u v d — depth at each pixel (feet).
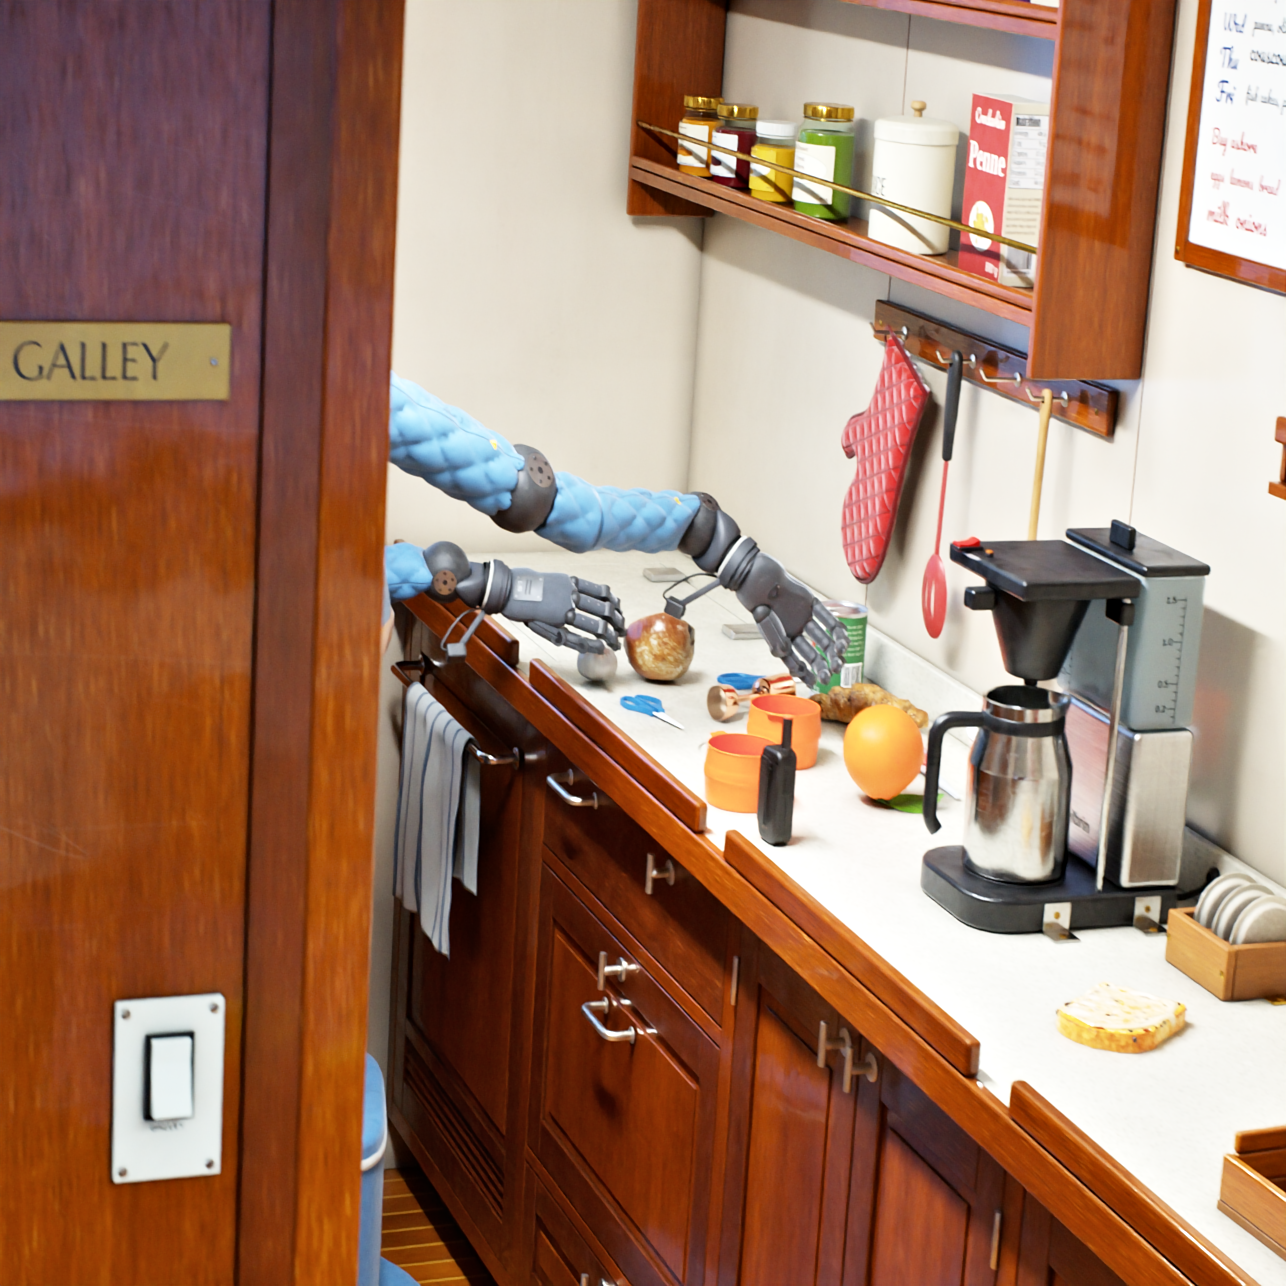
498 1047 13.697
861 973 9.591
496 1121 13.757
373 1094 12.466
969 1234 9.240
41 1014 5.107
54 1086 5.146
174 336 4.905
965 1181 9.216
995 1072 9.003
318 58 4.881
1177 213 10.632
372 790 5.210
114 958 5.131
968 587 10.138
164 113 4.825
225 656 5.076
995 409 12.087
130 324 4.874
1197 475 10.644
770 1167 10.697
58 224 4.805
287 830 5.177
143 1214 5.262
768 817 10.888
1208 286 10.541
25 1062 5.117
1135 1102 8.857
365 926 5.265
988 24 11.057
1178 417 10.756
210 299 4.923
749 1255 10.906
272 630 5.082
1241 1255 7.921
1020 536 11.915
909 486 12.856
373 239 4.979
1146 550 10.259
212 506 5.007
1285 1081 9.093
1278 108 10.046
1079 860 10.596
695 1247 11.389
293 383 4.994
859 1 12.106
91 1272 5.252
